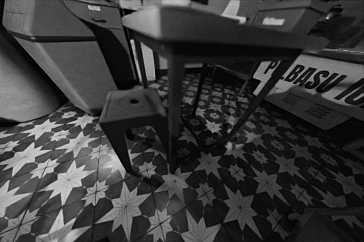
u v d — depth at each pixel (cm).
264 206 57.6
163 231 47.2
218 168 71.5
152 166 68.6
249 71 146.8
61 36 62.0
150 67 158.4
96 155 70.8
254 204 57.8
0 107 72.6
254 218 53.4
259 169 73.6
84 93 83.7
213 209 54.6
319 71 96.0
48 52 60.2
